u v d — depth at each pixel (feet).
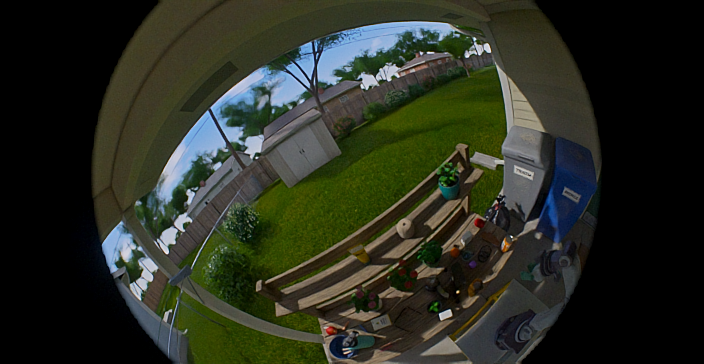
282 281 1.969
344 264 2.154
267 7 0.656
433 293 1.988
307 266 2.001
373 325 1.949
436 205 2.178
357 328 2.006
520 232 2.828
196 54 0.580
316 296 1.800
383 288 2.644
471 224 2.644
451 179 1.882
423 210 2.257
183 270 0.978
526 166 2.310
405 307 2.035
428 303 1.867
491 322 0.844
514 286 1.039
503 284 2.099
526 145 2.234
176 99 0.760
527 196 2.542
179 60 0.497
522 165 2.467
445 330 2.208
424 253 2.406
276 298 1.868
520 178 2.702
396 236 2.144
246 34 0.823
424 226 2.008
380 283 2.777
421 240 1.859
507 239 1.519
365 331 1.863
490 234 2.088
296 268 1.980
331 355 1.516
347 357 1.404
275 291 1.983
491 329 0.713
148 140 0.643
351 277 1.893
